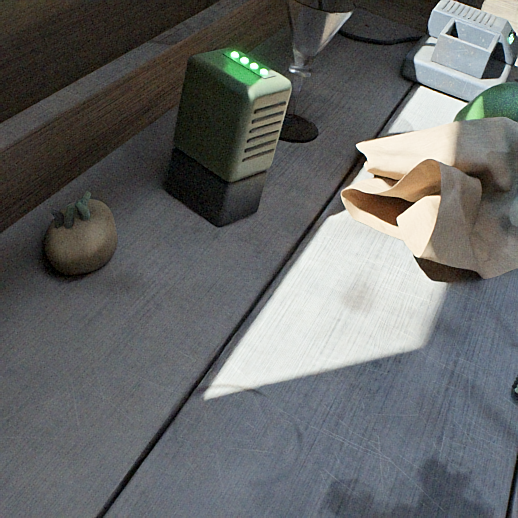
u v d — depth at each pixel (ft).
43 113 2.000
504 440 1.812
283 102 2.096
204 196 2.197
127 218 2.149
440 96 3.316
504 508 1.656
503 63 3.496
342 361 1.896
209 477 1.547
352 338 1.971
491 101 2.845
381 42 3.586
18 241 1.971
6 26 2.182
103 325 1.808
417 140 2.525
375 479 1.637
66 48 2.511
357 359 1.914
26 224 2.031
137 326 1.831
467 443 1.778
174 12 3.147
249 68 2.081
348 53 3.460
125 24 2.810
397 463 1.685
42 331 1.750
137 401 1.656
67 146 2.115
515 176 2.512
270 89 2.038
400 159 2.432
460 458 1.737
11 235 1.983
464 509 1.629
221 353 1.829
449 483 1.674
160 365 1.751
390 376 1.893
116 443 1.560
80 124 2.134
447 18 3.492
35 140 1.953
